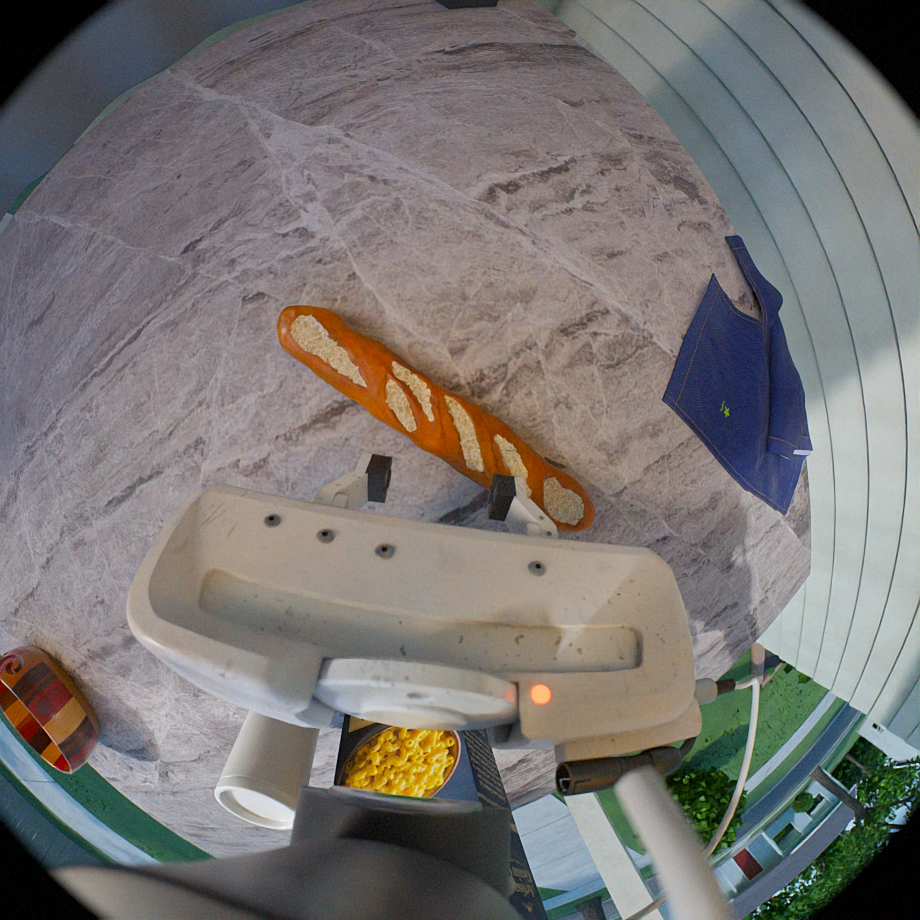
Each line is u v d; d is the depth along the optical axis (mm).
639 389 240
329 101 171
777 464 277
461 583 104
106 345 173
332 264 197
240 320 193
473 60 178
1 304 127
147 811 229
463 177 199
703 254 235
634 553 124
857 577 529
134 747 215
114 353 176
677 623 98
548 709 74
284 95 162
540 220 212
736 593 294
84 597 191
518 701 77
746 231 497
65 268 149
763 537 290
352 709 88
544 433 233
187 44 107
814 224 327
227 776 125
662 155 216
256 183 177
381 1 144
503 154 200
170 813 235
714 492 266
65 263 148
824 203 277
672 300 235
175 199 165
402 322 210
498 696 71
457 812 52
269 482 210
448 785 133
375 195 193
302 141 176
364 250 199
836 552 602
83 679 196
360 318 205
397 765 158
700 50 232
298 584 93
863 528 491
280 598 90
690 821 1176
